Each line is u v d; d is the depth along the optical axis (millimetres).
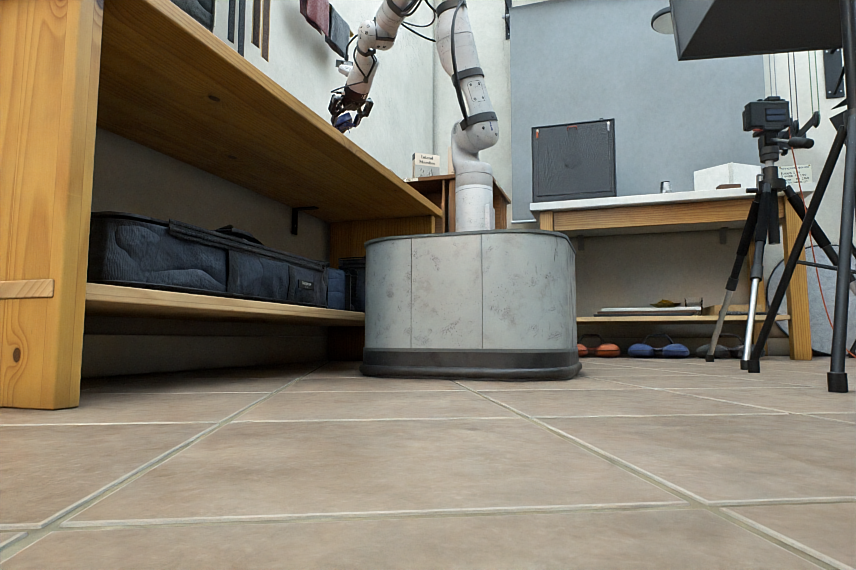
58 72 665
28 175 665
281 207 1834
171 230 828
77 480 316
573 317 1275
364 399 740
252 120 1135
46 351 629
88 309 889
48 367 626
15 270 657
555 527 238
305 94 2003
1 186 678
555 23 3172
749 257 2804
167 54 872
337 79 2250
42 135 663
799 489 299
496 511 265
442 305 1118
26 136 672
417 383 1008
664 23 2684
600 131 2458
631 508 271
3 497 282
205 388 900
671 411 622
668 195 2331
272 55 1809
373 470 341
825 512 259
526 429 496
